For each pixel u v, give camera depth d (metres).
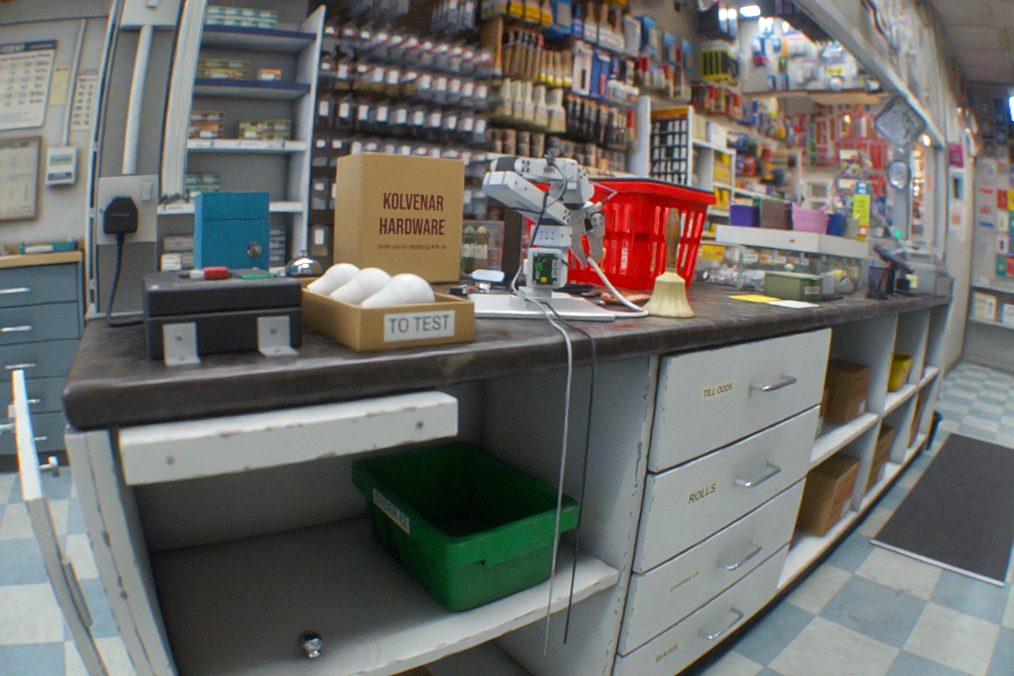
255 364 0.452
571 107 3.395
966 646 1.005
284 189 2.720
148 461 0.367
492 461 0.931
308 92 2.442
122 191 0.604
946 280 2.104
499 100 3.156
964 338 5.040
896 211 2.624
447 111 3.192
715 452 0.896
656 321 0.786
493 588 0.737
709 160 4.207
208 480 0.797
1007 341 4.552
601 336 0.679
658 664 0.947
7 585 1.054
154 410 0.392
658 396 0.789
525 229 3.332
